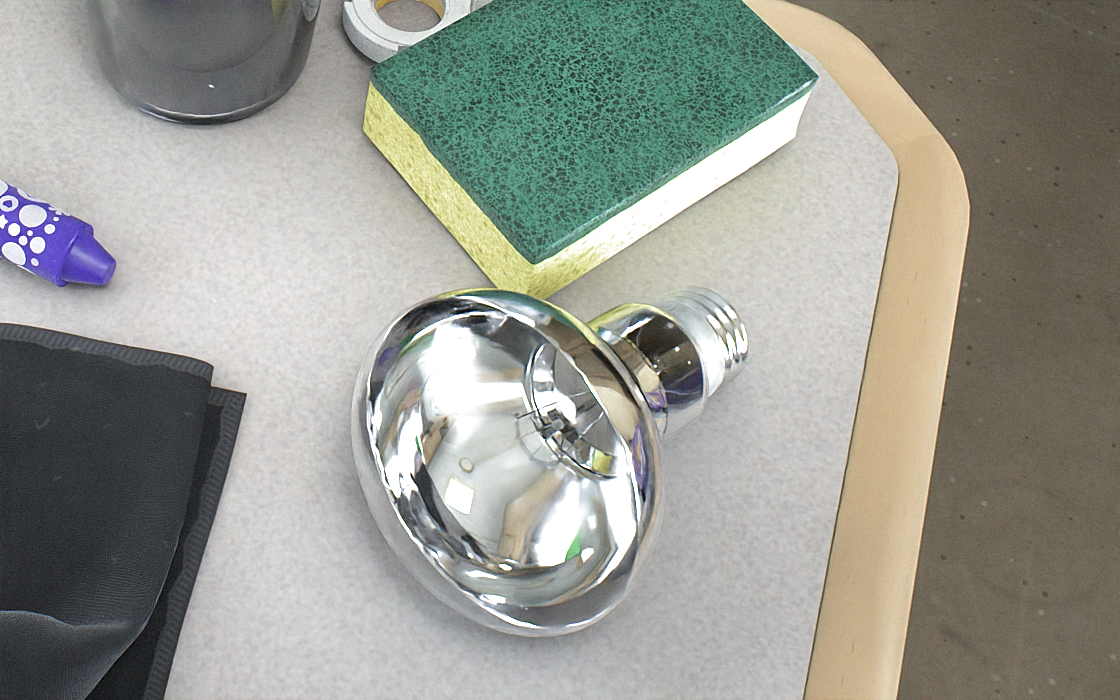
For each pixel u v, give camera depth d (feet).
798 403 1.647
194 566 1.531
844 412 1.643
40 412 1.579
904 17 4.936
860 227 1.762
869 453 1.625
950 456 4.164
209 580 1.531
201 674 1.484
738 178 1.792
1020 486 4.125
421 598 1.528
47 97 1.825
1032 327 4.373
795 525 1.577
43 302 1.685
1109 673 3.874
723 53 1.746
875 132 1.830
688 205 1.760
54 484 1.553
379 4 1.895
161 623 1.501
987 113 4.751
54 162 1.778
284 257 1.722
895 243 1.758
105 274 1.661
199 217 1.746
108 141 1.795
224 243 1.729
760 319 1.697
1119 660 3.892
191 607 1.517
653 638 1.513
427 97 1.706
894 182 1.794
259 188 1.768
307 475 1.591
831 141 1.822
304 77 1.849
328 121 1.818
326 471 1.593
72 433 1.575
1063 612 3.952
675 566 1.551
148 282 1.701
